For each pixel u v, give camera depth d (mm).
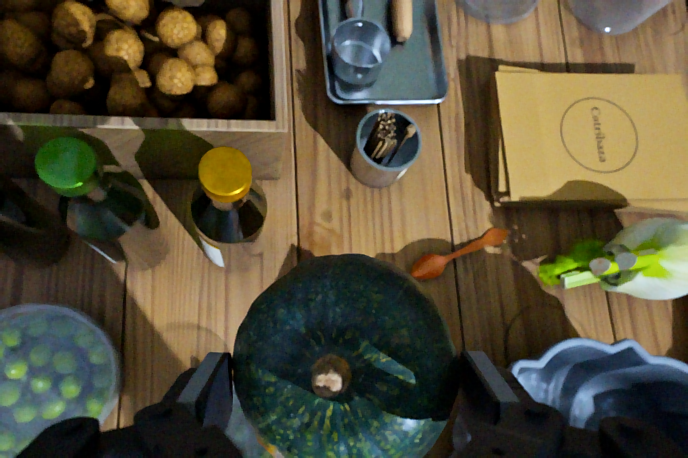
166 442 106
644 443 115
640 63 621
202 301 482
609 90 569
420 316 154
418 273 516
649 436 118
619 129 560
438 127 563
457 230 538
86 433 120
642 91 575
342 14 572
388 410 147
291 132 535
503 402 134
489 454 101
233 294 488
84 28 439
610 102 566
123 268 479
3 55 430
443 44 588
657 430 120
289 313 155
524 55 601
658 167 555
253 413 158
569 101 558
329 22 567
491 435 107
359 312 150
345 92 551
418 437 151
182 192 503
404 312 152
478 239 539
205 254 493
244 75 494
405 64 570
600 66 612
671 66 627
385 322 149
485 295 526
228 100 464
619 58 619
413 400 148
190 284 484
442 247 531
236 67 509
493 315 523
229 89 466
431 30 578
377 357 149
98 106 479
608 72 612
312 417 151
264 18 540
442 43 588
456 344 510
